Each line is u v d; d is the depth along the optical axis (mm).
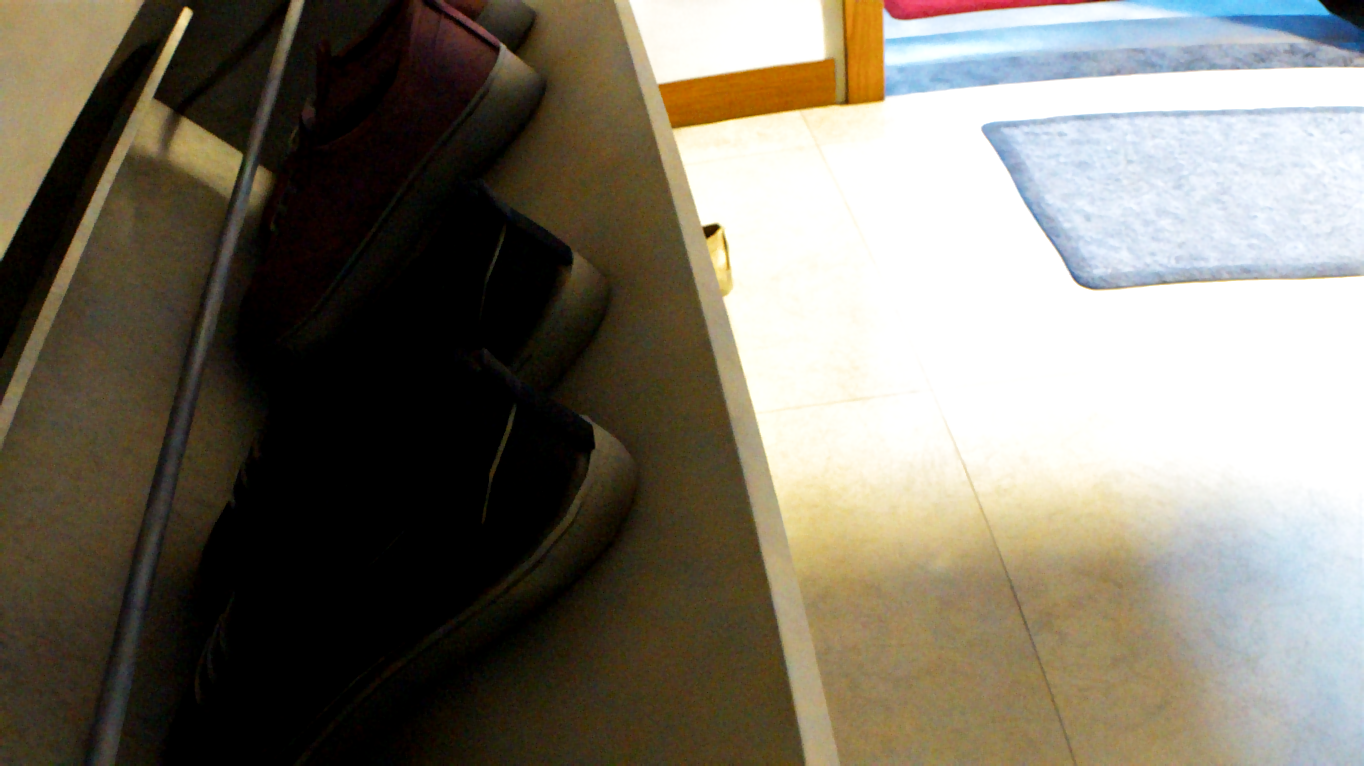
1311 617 937
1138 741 921
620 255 470
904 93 1627
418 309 513
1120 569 1027
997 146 1481
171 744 531
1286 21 1552
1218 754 892
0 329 1045
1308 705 890
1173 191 1337
